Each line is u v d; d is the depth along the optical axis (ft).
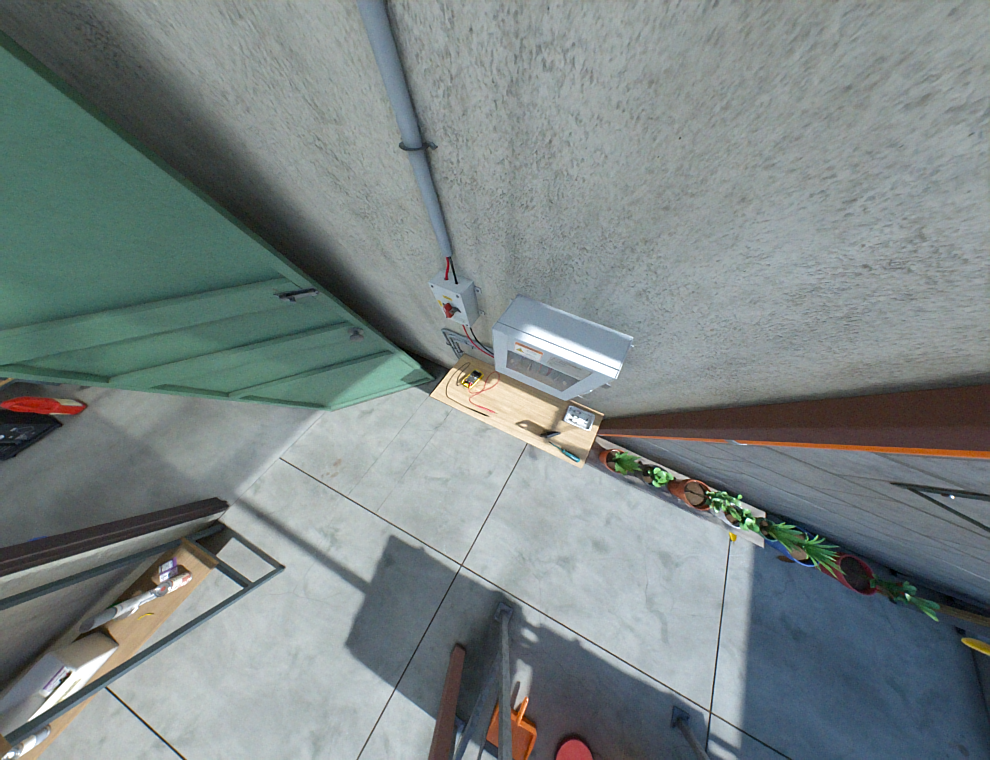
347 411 5.814
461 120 0.789
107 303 1.796
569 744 3.577
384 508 4.932
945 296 0.663
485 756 3.557
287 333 2.784
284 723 3.605
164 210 1.415
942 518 1.893
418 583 4.418
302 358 3.377
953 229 0.550
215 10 0.810
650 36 0.493
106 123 1.039
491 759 3.547
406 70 0.729
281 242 2.791
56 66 1.520
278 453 5.309
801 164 0.560
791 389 1.281
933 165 0.486
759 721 3.849
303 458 5.288
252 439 5.416
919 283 0.662
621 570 4.655
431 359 6.247
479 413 3.398
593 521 5.010
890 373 0.946
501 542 4.766
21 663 3.205
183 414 5.592
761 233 0.714
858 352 0.924
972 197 0.500
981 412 0.741
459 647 4.023
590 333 1.464
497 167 0.879
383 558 4.559
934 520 1.981
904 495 1.811
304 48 0.797
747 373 1.318
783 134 0.532
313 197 1.608
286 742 3.526
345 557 4.538
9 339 1.720
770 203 0.645
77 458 5.072
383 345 3.643
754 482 3.372
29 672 3.061
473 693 3.830
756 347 1.122
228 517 4.733
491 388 3.605
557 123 0.687
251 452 5.292
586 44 0.537
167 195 1.359
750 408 1.471
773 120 0.521
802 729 3.832
